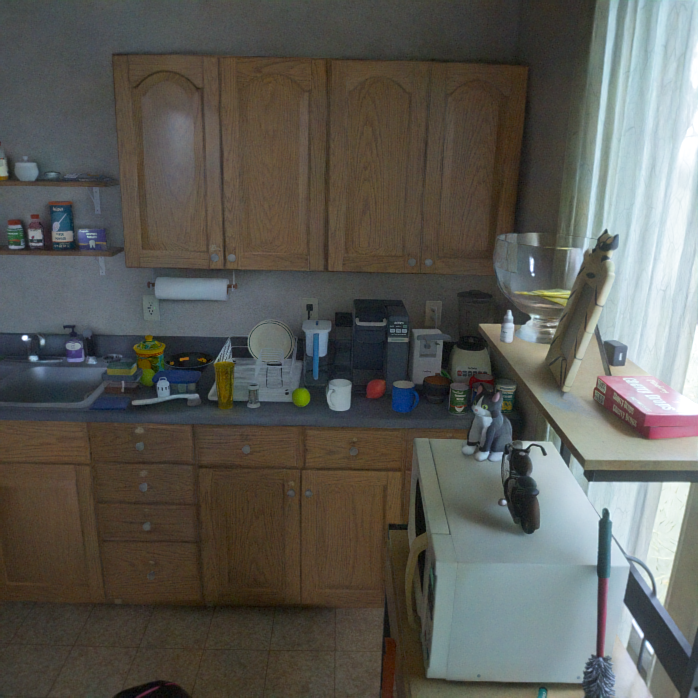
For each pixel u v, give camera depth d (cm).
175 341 280.9
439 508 115.2
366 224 238.2
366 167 232.1
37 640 240.8
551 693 107.4
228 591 248.8
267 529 241.0
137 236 237.6
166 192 233.3
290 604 264.0
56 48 247.1
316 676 229.5
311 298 278.3
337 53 250.0
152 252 239.5
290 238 239.1
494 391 255.4
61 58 248.2
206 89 223.1
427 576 110.6
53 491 234.7
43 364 270.5
